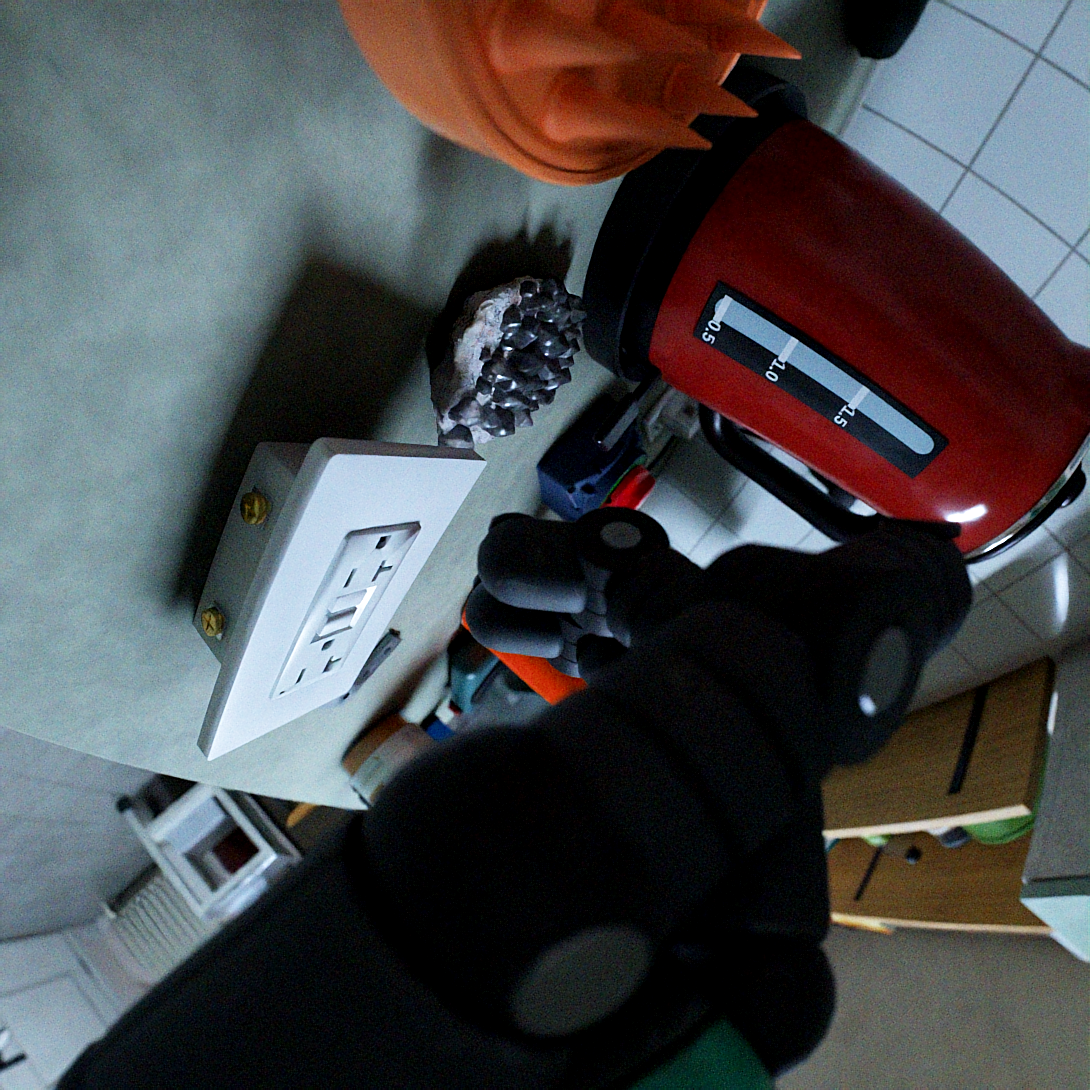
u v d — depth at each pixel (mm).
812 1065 991
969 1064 640
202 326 92
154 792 1774
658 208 174
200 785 1718
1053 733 397
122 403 87
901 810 551
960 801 464
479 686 466
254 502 125
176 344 90
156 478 106
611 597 97
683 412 457
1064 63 191
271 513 128
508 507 331
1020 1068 539
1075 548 393
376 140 94
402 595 182
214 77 59
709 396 237
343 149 89
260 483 129
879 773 660
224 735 135
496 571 101
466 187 124
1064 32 177
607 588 98
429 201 119
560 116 57
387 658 333
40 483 79
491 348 161
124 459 95
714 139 160
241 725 140
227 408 112
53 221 54
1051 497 156
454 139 61
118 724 141
